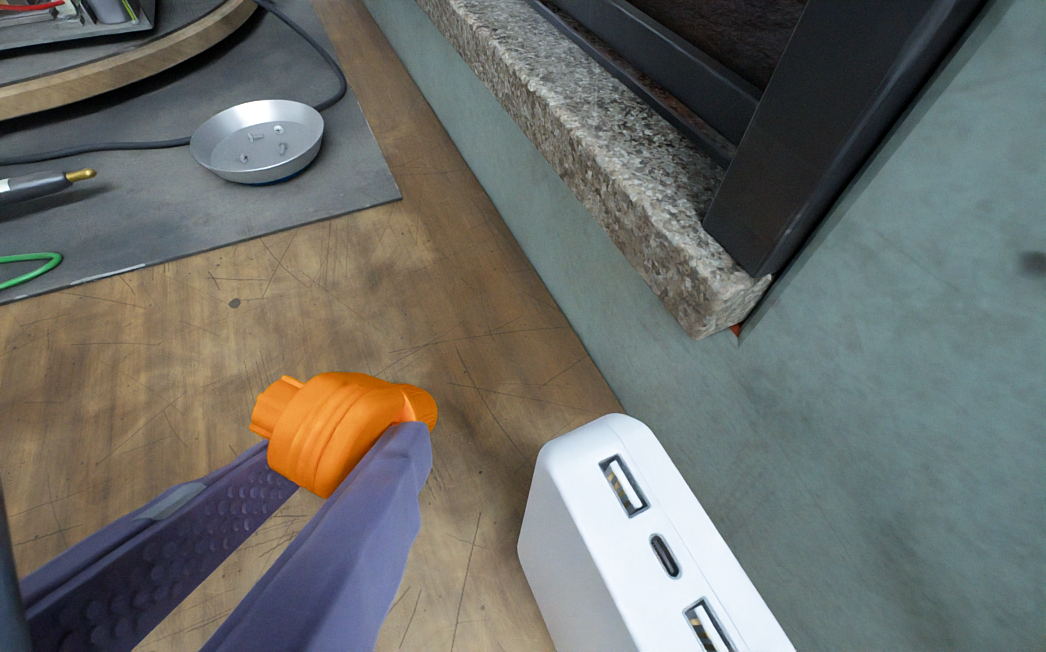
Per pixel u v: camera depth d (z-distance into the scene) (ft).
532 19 0.853
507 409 0.891
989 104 0.277
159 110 1.463
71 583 0.233
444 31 0.986
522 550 0.646
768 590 0.650
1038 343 0.292
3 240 1.089
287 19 1.525
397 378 0.922
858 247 0.380
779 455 0.544
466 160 1.379
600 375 0.946
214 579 0.695
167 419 0.847
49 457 0.795
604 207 0.613
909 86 0.310
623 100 0.679
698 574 0.300
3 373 0.890
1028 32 0.252
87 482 0.773
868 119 0.321
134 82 1.443
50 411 0.847
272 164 1.249
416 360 0.949
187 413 0.856
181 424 0.842
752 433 0.577
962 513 0.369
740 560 0.693
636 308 0.746
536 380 0.933
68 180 1.101
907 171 0.329
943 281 0.330
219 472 0.371
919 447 0.385
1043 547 0.322
